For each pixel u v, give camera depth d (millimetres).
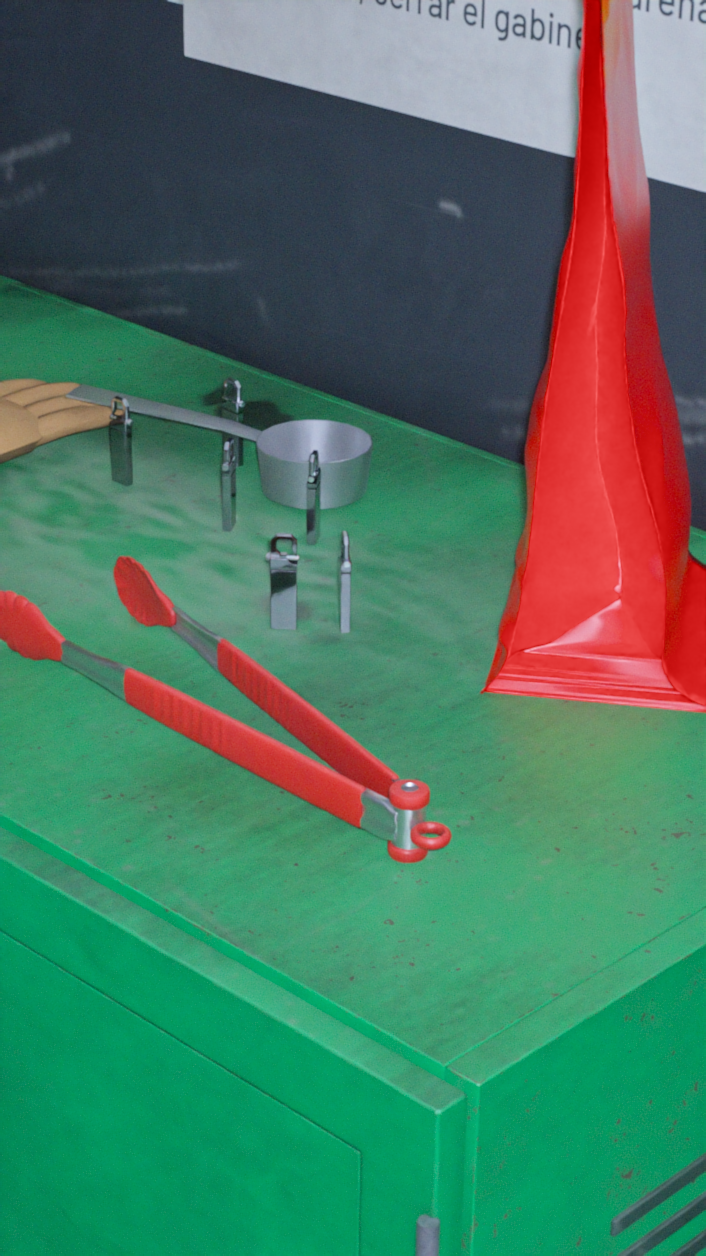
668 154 1248
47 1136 1051
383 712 1119
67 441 1395
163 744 1090
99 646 1172
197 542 1277
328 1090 907
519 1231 927
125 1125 1006
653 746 1094
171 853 1010
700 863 1009
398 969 939
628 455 1102
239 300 1509
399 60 1353
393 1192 899
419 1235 886
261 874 997
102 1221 1041
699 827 1034
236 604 1214
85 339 1541
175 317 1554
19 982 1029
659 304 1287
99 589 1227
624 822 1037
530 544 1109
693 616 1180
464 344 1391
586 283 1085
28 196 1619
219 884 990
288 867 1002
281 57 1414
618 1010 928
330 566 1254
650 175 1259
